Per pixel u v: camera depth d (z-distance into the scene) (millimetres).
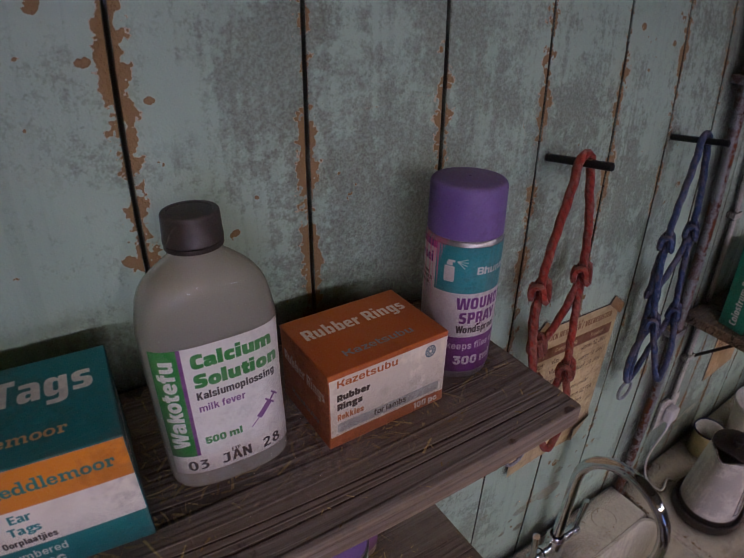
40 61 321
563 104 601
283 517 337
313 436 405
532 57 546
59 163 353
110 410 297
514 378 470
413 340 402
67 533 285
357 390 383
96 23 330
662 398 1191
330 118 453
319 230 493
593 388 942
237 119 410
